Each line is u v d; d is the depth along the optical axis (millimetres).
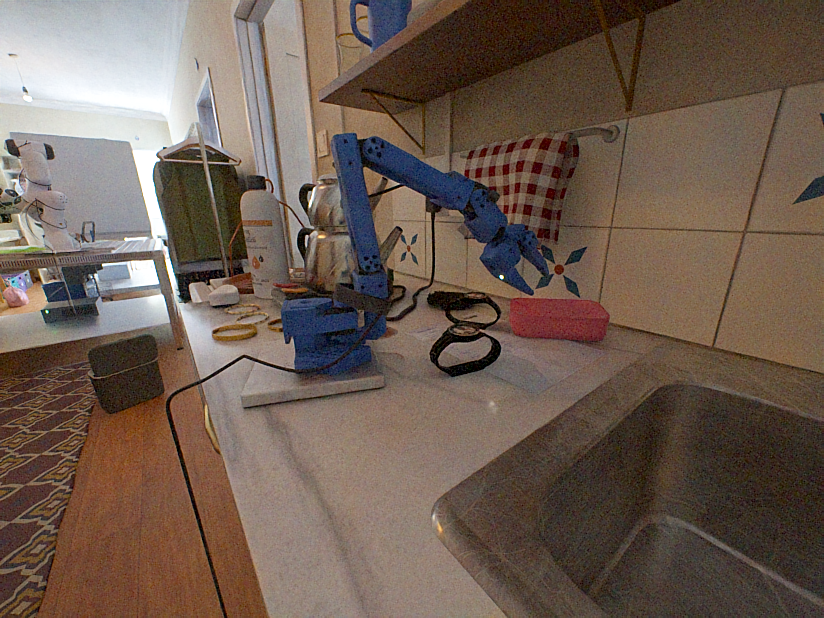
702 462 372
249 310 644
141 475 1429
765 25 360
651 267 484
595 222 533
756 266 398
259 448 277
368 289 378
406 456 265
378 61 563
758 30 364
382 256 650
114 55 3764
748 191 391
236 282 1099
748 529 348
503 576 174
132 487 1367
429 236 865
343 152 332
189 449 1580
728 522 361
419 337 507
